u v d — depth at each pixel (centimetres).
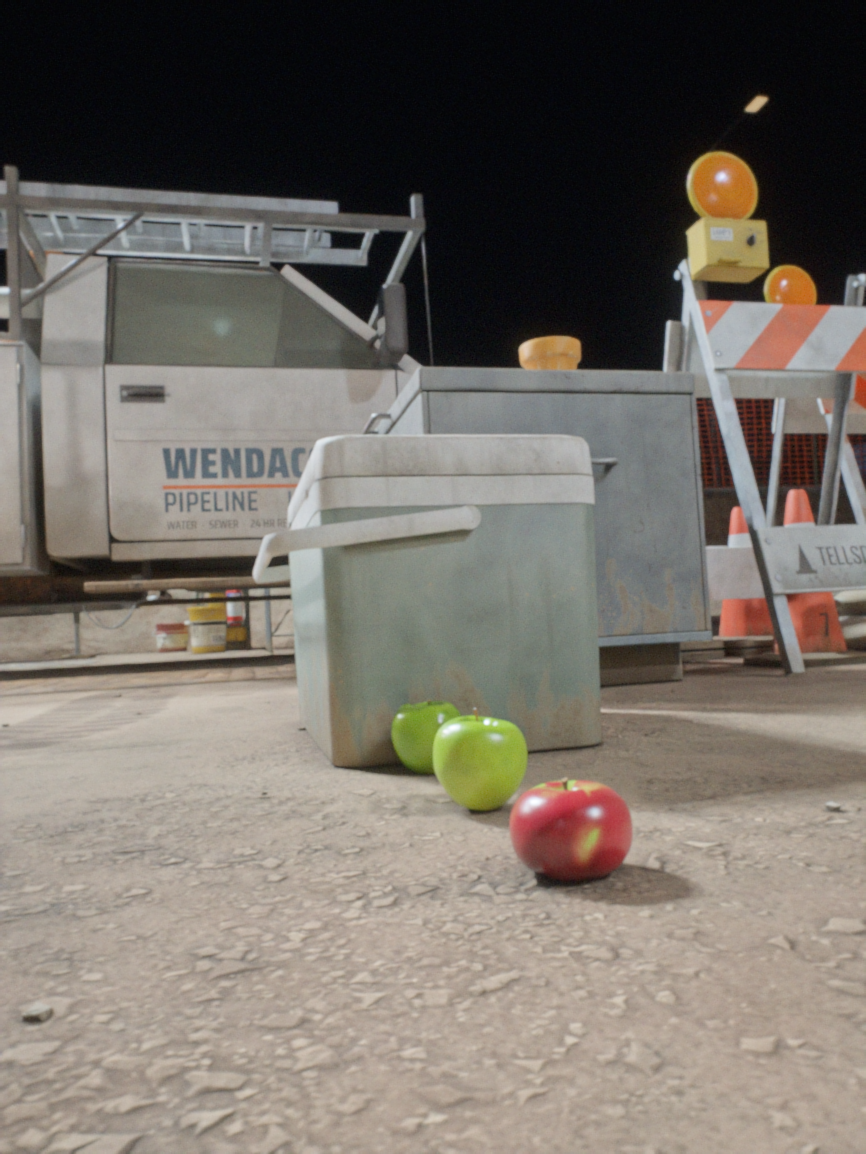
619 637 177.7
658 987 36.5
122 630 875.1
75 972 41.5
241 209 398.8
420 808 74.3
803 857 54.2
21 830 73.7
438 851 60.1
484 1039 32.7
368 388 402.4
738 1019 33.3
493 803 70.6
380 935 44.2
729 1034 32.1
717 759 90.7
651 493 181.4
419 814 72.1
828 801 68.7
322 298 411.7
